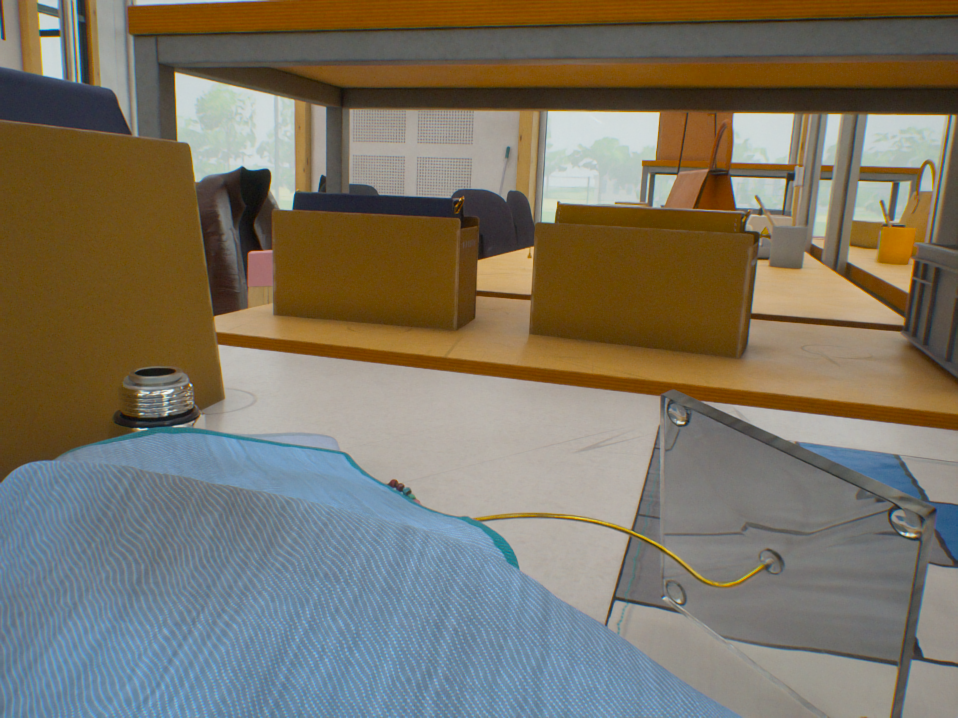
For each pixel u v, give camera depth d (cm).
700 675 26.3
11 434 37.8
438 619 20.0
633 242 81.4
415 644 19.4
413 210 89.1
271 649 18.6
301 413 54.4
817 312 115.2
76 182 42.7
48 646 19.4
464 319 91.6
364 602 20.1
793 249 188.1
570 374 70.9
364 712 17.9
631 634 28.6
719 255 78.2
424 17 68.6
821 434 54.6
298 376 64.7
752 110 98.8
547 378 71.6
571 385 71.0
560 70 90.1
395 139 649.3
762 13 60.3
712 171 147.2
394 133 648.6
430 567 21.1
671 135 372.6
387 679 18.6
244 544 21.7
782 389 67.2
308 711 17.7
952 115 103.3
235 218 187.6
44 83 44.7
